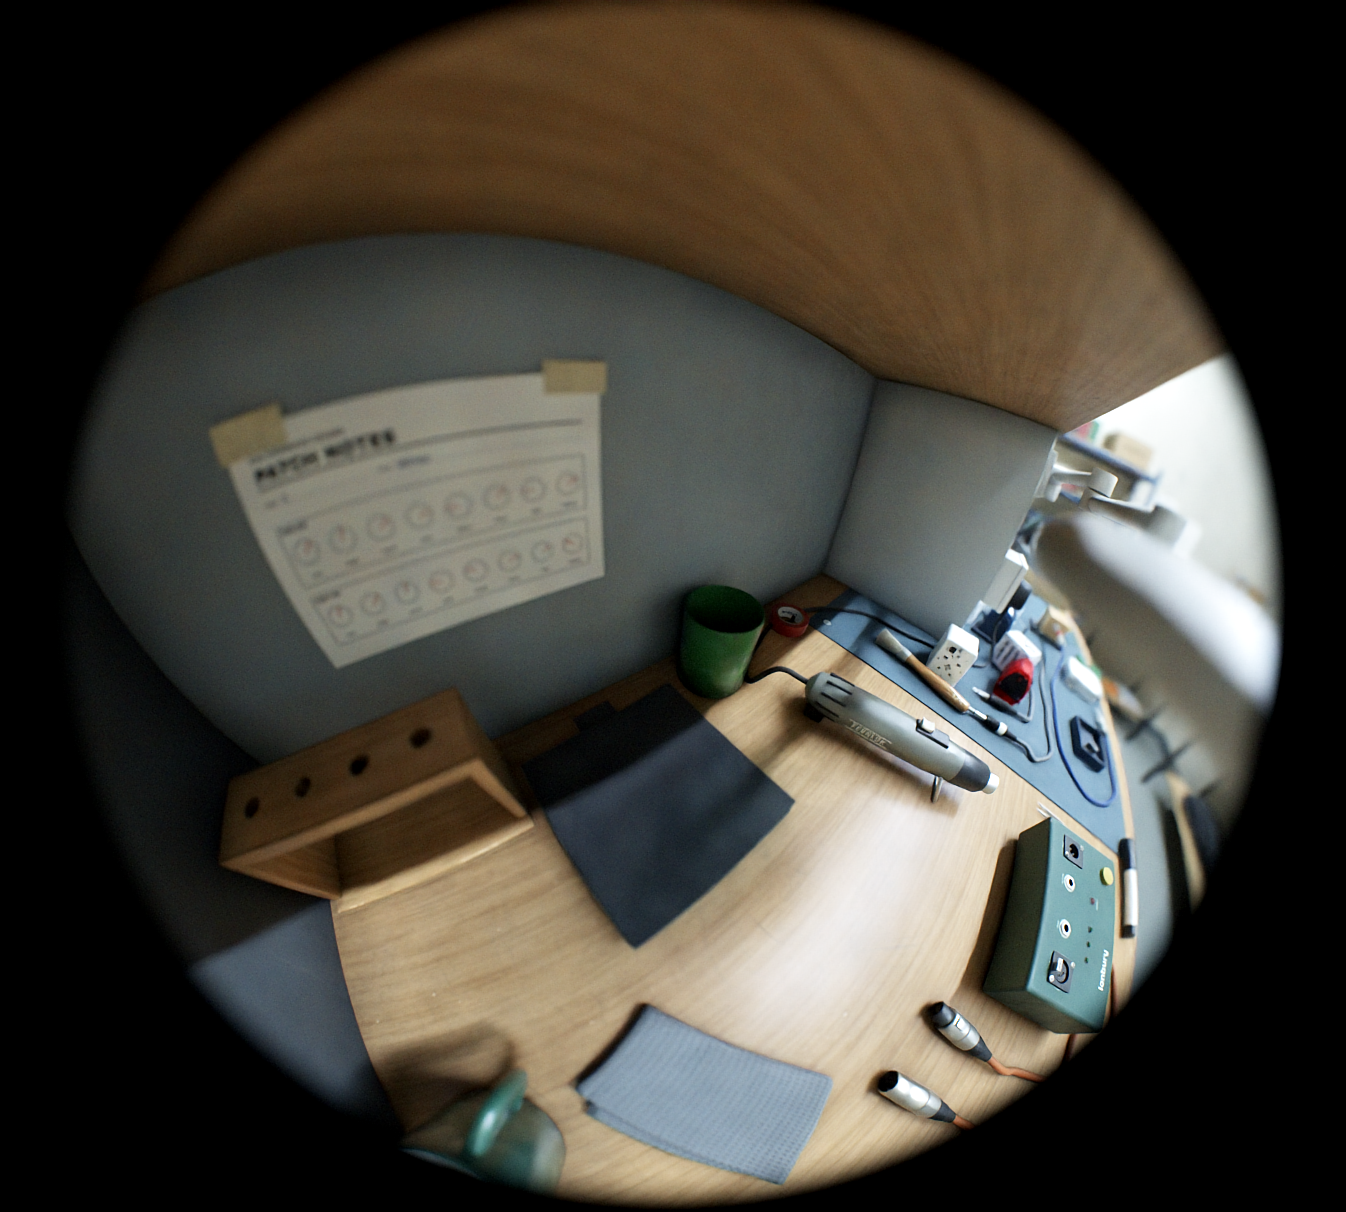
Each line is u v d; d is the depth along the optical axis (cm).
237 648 8.5
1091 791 15.0
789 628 40.5
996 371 14.7
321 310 5.8
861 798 22.4
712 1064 6.2
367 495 11.5
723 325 18.7
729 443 25.7
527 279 10.7
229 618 7.9
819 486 40.0
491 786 15.4
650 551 26.7
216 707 7.7
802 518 41.3
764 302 18.3
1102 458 89.7
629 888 15.3
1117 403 6.5
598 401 16.9
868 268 9.5
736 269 13.3
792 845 19.6
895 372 29.2
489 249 8.7
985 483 29.3
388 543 13.3
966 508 32.7
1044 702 28.1
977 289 6.9
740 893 16.7
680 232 9.7
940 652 32.9
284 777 8.9
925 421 33.2
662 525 26.0
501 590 19.4
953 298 8.7
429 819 17.5
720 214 7.9
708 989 10.9
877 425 39.4
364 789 10.4
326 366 7.4
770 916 15.0
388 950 8.9
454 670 20.0
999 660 35.4
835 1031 7.2
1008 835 15.7
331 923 8.3
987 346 11.7
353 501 11.1
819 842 19.5
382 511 12.4
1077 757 19.5
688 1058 6.6
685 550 29.4
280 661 10.8
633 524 24.1
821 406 31.1
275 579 9.5
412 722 14.5
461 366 11.6
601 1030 8.3
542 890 15.9
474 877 15.5
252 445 6.3
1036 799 17.6
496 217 7.0
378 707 16.8
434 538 15.0
